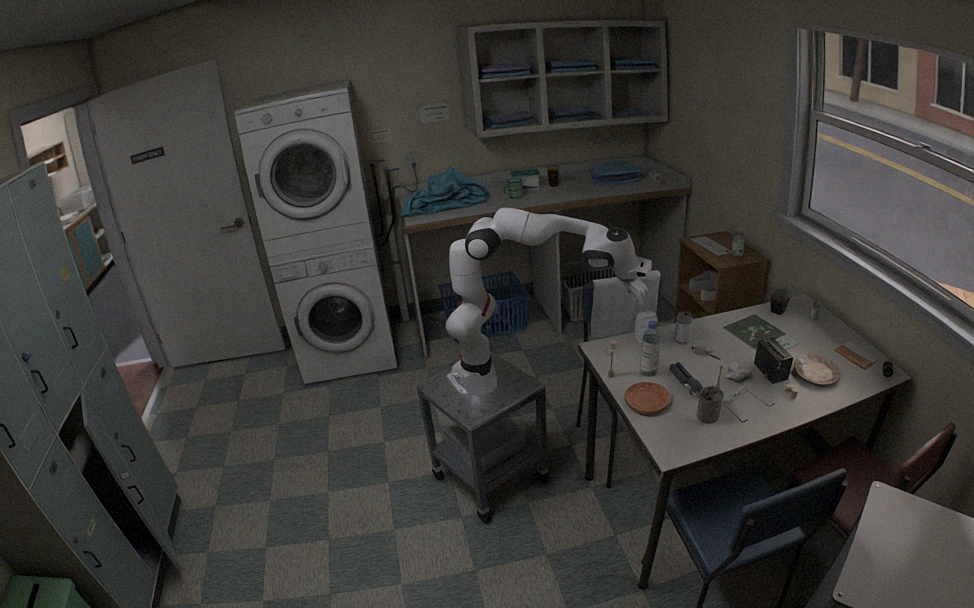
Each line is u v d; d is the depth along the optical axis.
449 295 3.999
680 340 2.078
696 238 2.877
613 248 1.786
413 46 3.128
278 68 3.014
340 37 3.008
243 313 3.548
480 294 2.045
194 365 3.665
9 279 1.364
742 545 1.291
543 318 3.813
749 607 1.752
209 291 3.427
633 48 3.369
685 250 2.929
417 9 3.018
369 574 2.120
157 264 3.264
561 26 2.927
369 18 2.988
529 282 4.078
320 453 2.807
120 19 2.339
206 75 2.775
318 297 3.046
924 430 1.649
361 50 3.075
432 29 3.098
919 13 1.230
